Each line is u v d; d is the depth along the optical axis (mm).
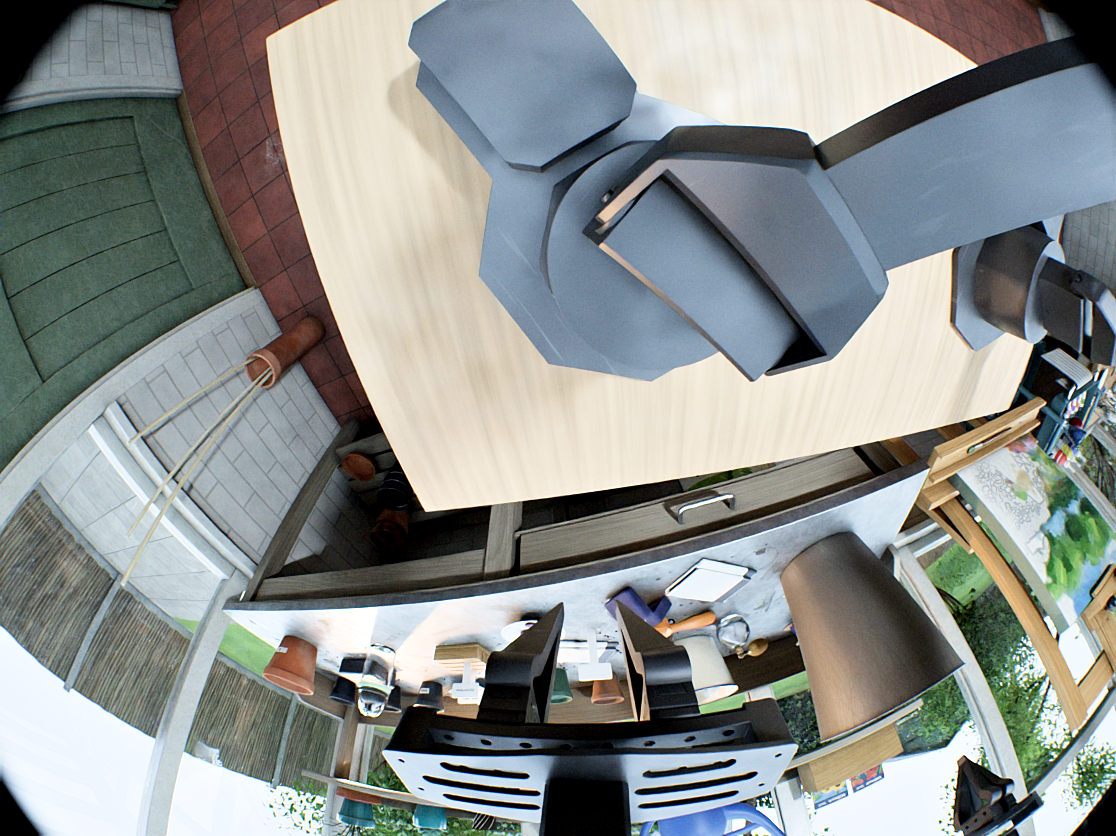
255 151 709
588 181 144
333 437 1316
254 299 974
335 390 1276
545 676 165
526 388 301
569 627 610
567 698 728
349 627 613
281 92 138
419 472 349
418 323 261
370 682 577
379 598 569
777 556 524
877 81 136
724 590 544
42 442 252
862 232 75
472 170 199
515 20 108
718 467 366
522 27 111
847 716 320
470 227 222
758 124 178
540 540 635
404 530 1283
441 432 322
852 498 463
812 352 128
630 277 173
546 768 90
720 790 92
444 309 256
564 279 173
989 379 310
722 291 122
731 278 119
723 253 114
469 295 251
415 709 117
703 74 159
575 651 653
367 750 875
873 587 397
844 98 153
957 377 308
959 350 285
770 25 127
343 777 682
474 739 108
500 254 227
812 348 129
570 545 609
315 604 587
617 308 183
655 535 576
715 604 602
